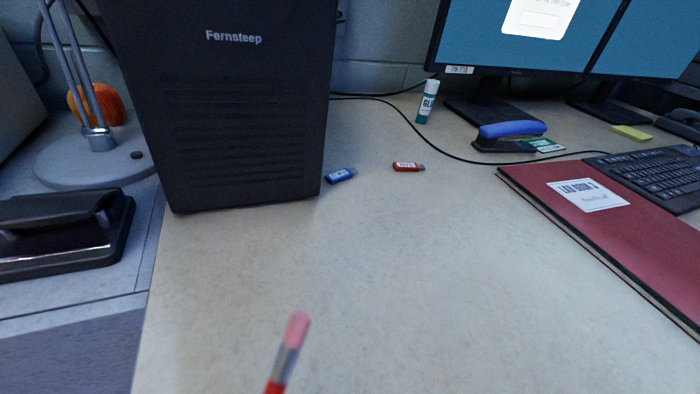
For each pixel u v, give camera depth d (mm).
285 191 330
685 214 459
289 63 242
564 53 657
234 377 196
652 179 502
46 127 473
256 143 278
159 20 194
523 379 221
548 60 651
